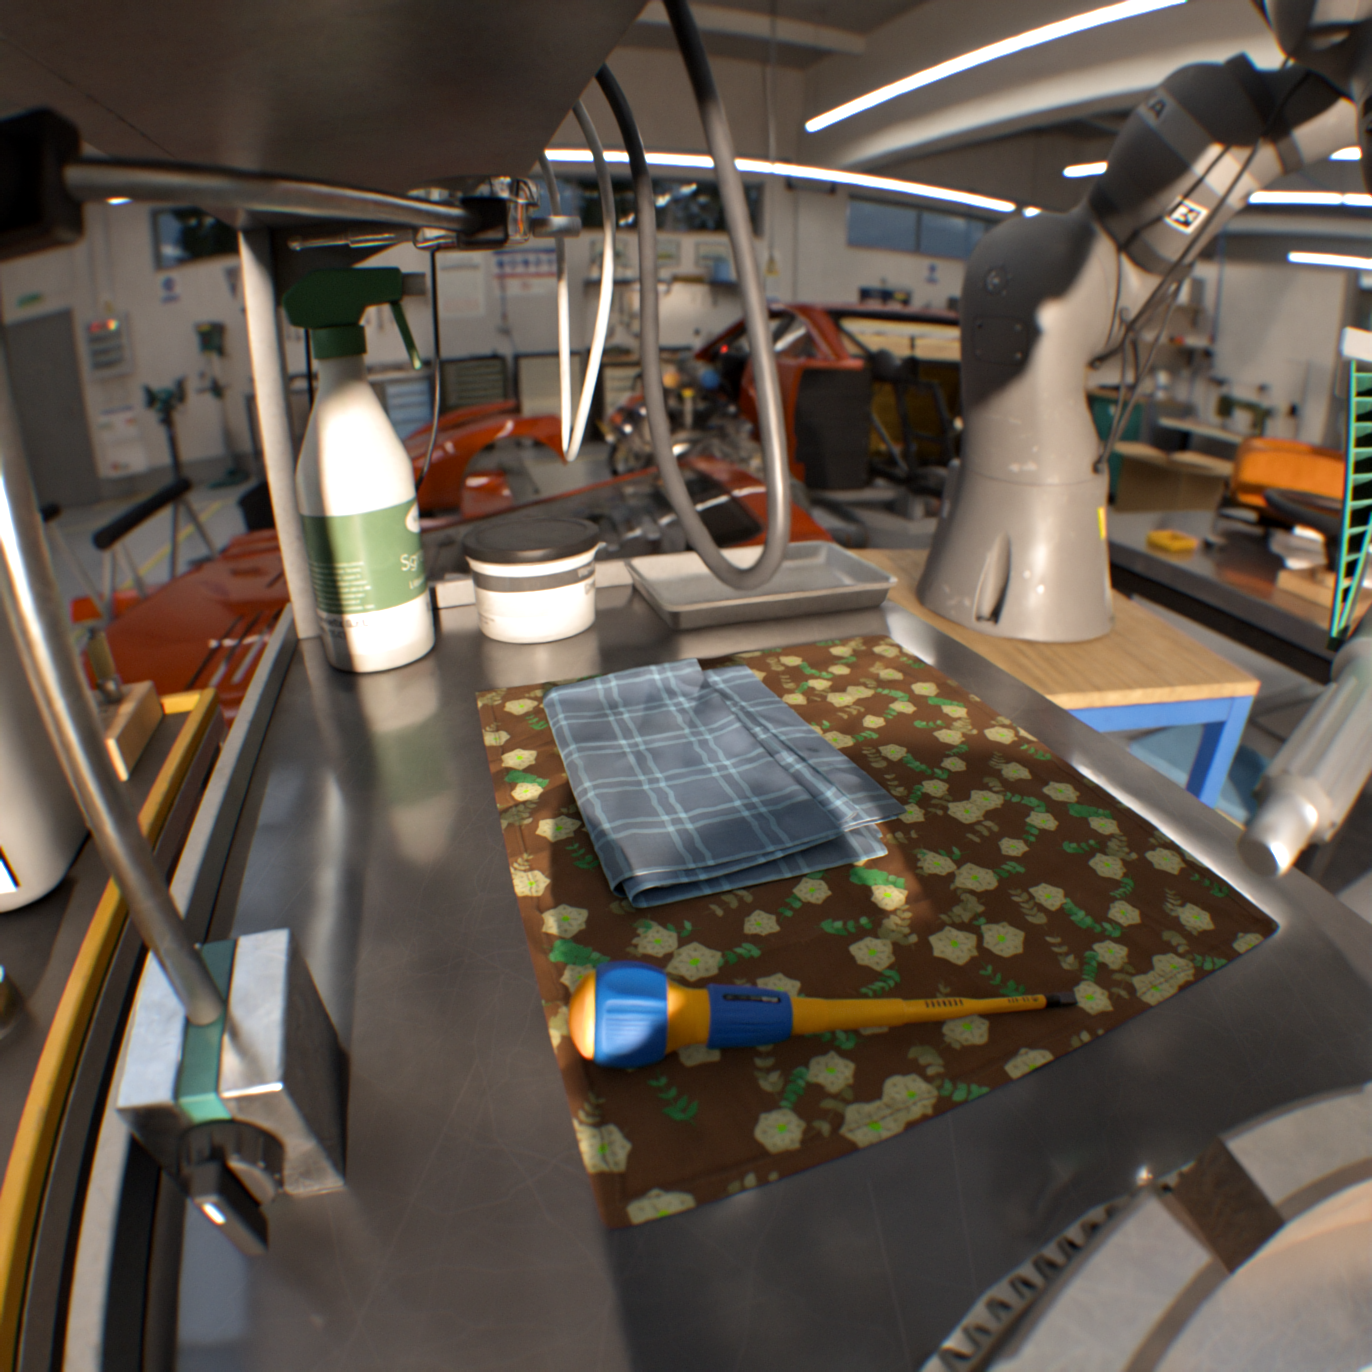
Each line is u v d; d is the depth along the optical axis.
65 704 0.132
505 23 0.171
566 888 0.316
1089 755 0.412
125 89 0.155
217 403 6.491
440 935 0.289
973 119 4.908
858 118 6.282
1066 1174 0.191
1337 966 0.250
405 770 0.399
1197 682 0.670
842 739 0.430
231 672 1.295
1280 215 6.143
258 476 6.575
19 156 0.082
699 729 0.422
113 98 0.158
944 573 0.811
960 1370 0.127
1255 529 1.598
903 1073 0.230
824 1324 0.158
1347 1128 0.129
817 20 5.559
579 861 0.332
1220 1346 0.110
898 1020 0.239
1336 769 0.159
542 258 7.232
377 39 0.169
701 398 3.344
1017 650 0.735
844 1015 0.236
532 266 7.237
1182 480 3.201
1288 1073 0.210
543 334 7.607
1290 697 2.149
